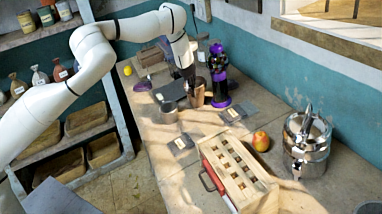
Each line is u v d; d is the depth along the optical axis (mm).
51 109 625
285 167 799
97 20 2075
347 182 721
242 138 944
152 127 1109
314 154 707
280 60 1020
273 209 674
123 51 2253
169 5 835
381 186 692
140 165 2255
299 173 733
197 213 738
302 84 940
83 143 2405
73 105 2239
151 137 1055
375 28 720
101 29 668
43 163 2313
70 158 2345
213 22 1501
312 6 962
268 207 660
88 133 2040
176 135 1034
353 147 803
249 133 963
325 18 847
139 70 1562
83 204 895
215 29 1502
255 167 710
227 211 724
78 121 2180
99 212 854
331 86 817
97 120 2061
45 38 1967
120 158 2281
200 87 1089
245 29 1197
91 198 2067
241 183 682
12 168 1889
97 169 2228
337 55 763
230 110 1064
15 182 1955
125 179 2158
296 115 789
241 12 1189
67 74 1867
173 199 792
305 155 715
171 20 803
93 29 634
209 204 753
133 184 2096
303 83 934
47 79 1864
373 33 699
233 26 1295
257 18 1085
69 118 2206
